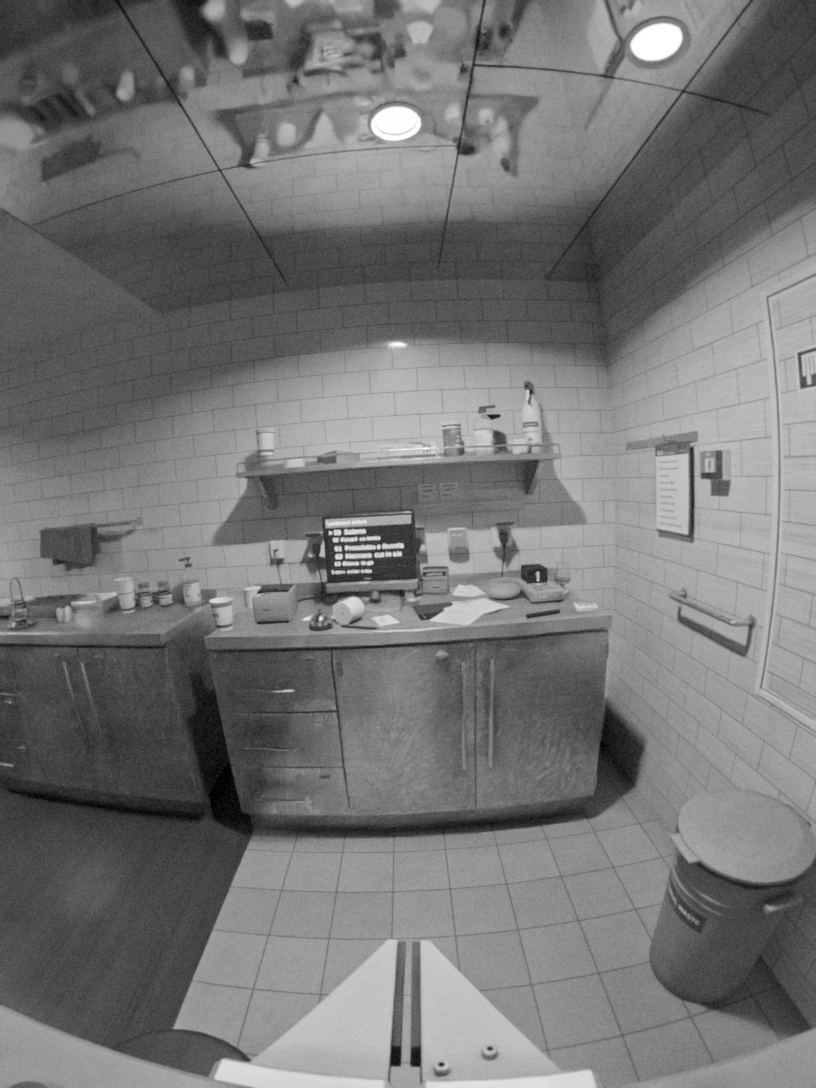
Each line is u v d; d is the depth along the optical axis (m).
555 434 1.947
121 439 1.972
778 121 0.652
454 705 1.512
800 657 0.896
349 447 1.970
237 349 1.906
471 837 1.605
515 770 1.552
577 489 1.983
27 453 1.983
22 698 1.606
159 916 1.200
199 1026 0.835
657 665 1.640
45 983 0.860
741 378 1.049
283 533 2.031
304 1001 0.942
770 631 1.014
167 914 1.214
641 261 1.442
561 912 1.192
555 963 1.010
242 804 1.594
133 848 1.516
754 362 0.985
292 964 1.065
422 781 1.562
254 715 1.530
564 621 1.447
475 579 2.035
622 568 1.942
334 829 1.685
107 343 1.898
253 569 2.058
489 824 1.670
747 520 1.099
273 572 2.059
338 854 1.552
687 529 1.372
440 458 1.718
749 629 1.102
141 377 1.926
